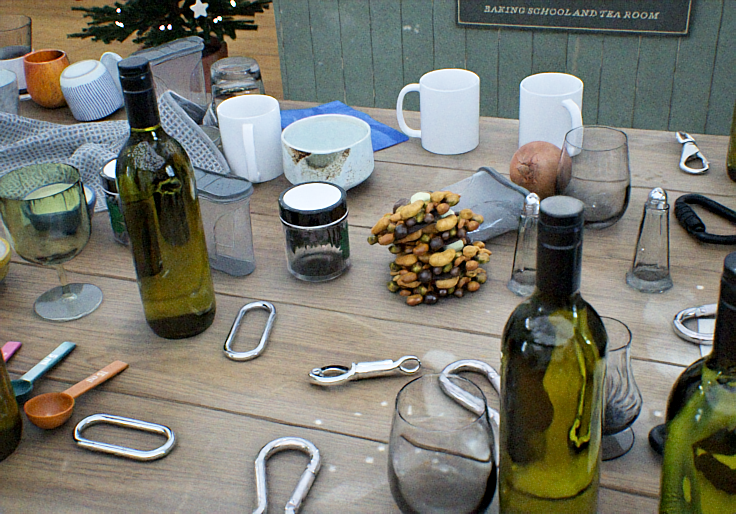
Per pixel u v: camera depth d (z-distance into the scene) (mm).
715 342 588
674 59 2630
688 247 1129
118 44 4326
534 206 1016
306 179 1253
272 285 1107
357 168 1255
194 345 1017
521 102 1327
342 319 1042
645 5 2572
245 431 898
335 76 2989
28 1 4938
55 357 998
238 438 891
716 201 1216
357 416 907
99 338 1037
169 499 831
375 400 925
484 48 2786
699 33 2577
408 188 1292
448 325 1022
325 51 2957
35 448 896
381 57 2906
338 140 1342
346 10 2868
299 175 1256
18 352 1024
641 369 945
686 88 2658
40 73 1547
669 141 1368
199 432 901
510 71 2795
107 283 1130
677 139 1335
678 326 982
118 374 982
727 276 561
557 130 1313
